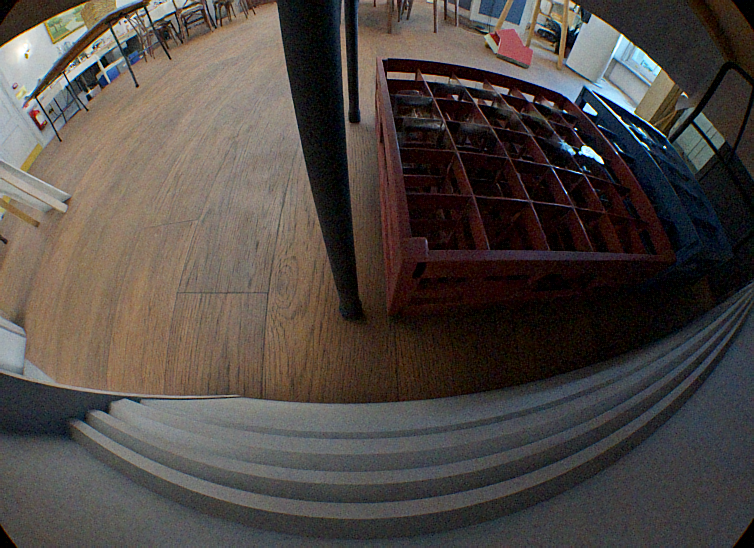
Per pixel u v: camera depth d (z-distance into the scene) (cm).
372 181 46.4
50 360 25.5
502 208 27.2
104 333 31.4
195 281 37.0
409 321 35.5
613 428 7.7
